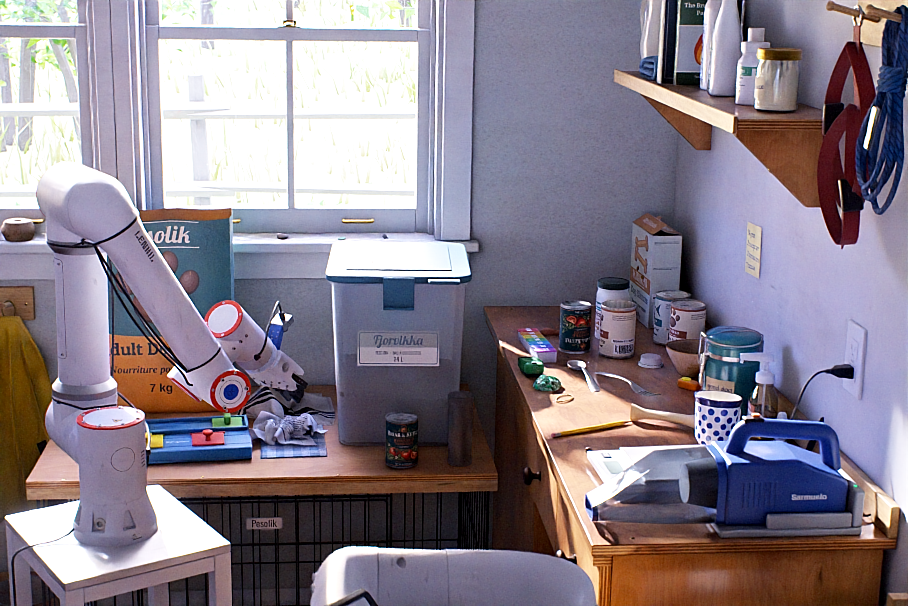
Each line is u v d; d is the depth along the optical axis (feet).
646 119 10.672
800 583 6.681
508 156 10.646
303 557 11.303
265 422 9.623
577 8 10.418
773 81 7.359
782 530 6.608
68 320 8.006
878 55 6.838
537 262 10.873
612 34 10.490
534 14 10.401
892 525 6.606
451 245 10.203
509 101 10.544
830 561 6.667
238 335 8.437
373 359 9.382
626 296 9.907
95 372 8.110
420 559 2.678
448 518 11.334
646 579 6.602
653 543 6.522
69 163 8.043
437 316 10.397
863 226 7.040
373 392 9.506
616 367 9.325
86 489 7.835
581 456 7.645
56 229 7.858
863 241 7.041
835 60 7.414
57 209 7.725
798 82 7.995
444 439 9.596
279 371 8.836
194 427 9.598
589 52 10.507
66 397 8.077
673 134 10.720
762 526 6.640
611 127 10.663
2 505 10.869
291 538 11.253
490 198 10.714
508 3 10.363
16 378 10.559
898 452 6.625
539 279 10.908
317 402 10.374
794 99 7.404
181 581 11.259
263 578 11.317
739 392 8.220
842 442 7.343
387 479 9.049
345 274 9.219
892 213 6.679
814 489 6.620
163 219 9.828
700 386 8.840
